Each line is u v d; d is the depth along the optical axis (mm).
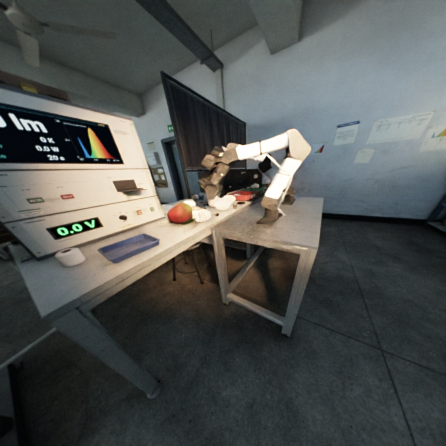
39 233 437
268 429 473
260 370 614
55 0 1360
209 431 477
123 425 501
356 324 764
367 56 1458
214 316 862
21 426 497
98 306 989
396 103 1506
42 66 1956
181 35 1553
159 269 1342
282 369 612
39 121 397
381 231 1769
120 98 2744
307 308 870
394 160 1701
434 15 1207
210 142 1630
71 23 1564
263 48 1792
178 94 1170
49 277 368
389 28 1331
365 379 567
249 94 2084
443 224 1610
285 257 1387
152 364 660
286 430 469
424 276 1044
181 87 1179
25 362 702
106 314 925
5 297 1132
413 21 1262
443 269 1097
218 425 487
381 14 1318
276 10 1287
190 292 1052
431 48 1279
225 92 2219
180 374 620
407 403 504
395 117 1550
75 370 658
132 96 2902
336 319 796
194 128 1381
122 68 2241
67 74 2151
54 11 1445
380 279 1046
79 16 1504
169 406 535
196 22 1646
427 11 1213
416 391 529
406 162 1664
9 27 1559
